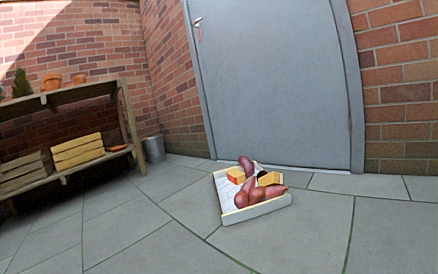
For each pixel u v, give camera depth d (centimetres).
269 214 60.0
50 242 57.8
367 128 57.0
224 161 132.9
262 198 64.5
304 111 78.8
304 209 55.9
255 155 109.9
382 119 51.2
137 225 70.1
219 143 133.6
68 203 106.2
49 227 71.8
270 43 82.2
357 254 30.4
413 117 40.9
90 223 75.1
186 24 124.6
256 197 64.4
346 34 52.9
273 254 41.8
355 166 63.0
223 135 128.0
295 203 61.2
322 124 73.1
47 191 116.3
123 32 172.4
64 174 95.5
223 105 120.2
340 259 31.7
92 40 147.5
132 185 124.0
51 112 121.9
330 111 68.7
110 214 83.2
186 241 55.9
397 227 30.2
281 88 85.1
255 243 48.1
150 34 176.6
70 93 107.7
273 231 50.8
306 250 39.0
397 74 42.7
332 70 63.2
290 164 91.9
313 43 66.0
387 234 30.3
